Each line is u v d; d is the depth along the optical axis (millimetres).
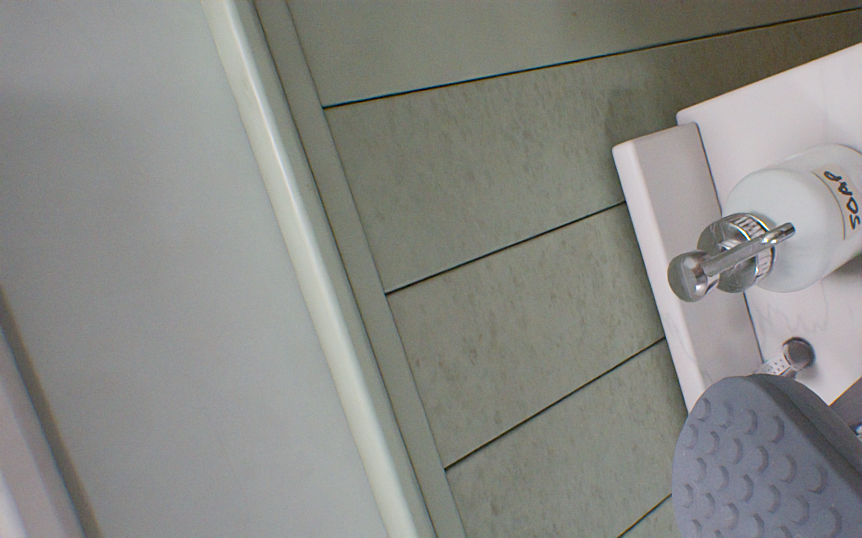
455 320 433
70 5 336
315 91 387
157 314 345
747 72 654
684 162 539
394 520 391
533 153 485
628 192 518
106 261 334
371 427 380
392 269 410
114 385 331
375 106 414
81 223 330
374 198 408
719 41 632
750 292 567
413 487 389
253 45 359
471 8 466
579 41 524
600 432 497
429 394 417
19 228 315
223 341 363
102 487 324
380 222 409
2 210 312
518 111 481
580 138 514
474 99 459
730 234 411
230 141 375
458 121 449
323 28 400
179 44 364
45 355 316
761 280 427
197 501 348
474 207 450
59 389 318
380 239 408
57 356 319
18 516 291
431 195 432
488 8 475
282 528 371
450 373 428
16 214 315
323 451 389
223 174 371
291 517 375
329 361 389
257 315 375
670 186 526
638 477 515
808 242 425
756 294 564
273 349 378
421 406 407
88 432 323
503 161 468
